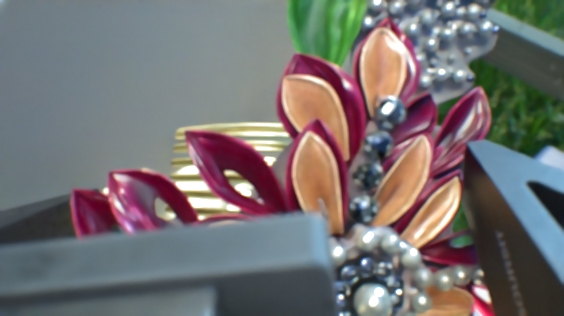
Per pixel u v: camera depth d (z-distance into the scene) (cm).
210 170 9.4
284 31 13.3
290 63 9.0
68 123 10.1
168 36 10.5
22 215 8.0
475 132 9.8
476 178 9.1
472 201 9.6
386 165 9.4
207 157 9.5
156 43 10.4
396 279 8.6
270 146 10.9
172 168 13.7
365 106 9.0
